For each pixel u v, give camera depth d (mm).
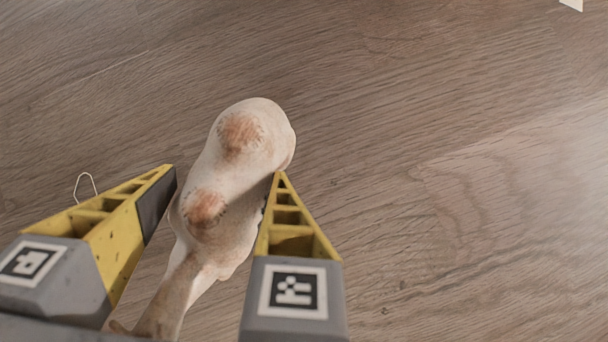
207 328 259
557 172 263
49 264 79
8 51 286
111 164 273
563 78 270
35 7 289
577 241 257
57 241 87
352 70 275
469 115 269
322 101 273
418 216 263
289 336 68
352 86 273
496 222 261
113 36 283
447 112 270
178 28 282
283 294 75
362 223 263
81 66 281
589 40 272
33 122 278
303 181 267
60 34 285
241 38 280
